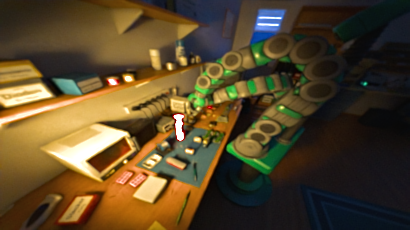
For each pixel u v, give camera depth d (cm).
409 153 189.5
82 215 44.3
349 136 217.4
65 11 45.1
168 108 124.1
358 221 108.4
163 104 117.5
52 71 47.2
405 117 223.1
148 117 95.8
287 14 216.7
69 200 51.4
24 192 51.7
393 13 32.6
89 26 52.3
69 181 57.8
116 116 77.8
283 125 49.8
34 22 40.1
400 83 223.4
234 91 65.1
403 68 216.8
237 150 69.1
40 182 55.3
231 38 243.8
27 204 49.3
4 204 47.8
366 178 146.7
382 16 33.5
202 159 73.3
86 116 62.7
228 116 118.4
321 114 251.2
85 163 47.4
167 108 124.0
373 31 39.0
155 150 76.8
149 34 78.9
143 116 99.1
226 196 115.5
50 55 45.4
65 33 46.9
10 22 36.5
